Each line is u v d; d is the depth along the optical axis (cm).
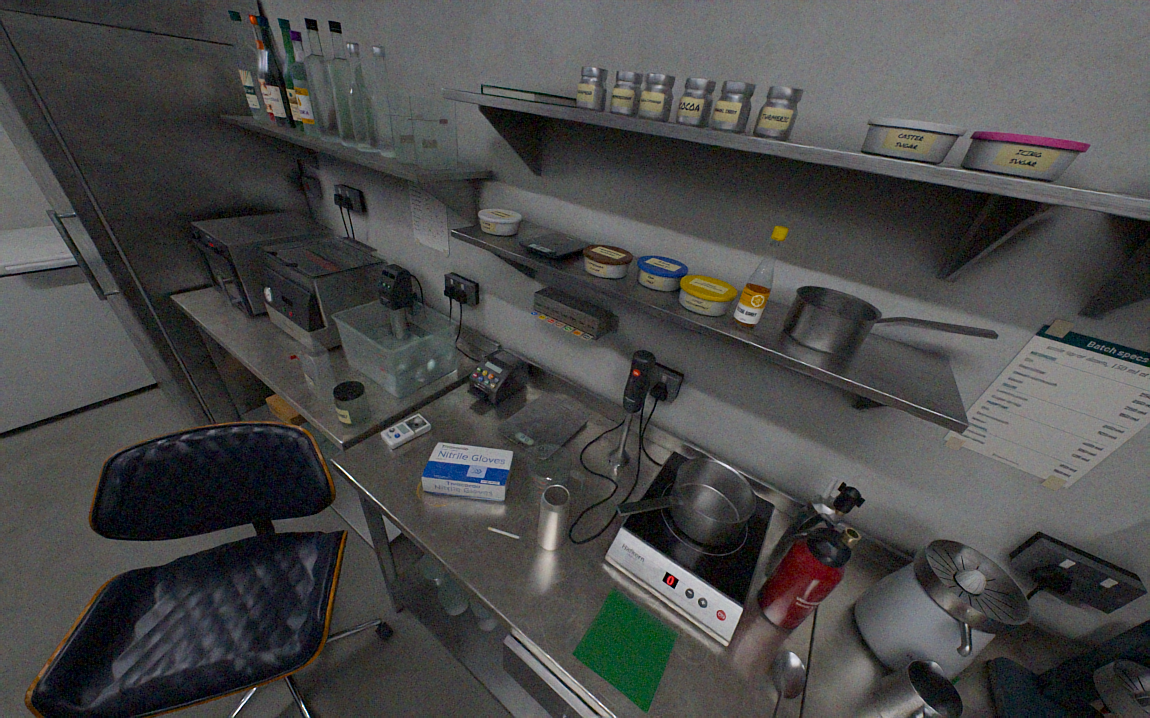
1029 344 70.2
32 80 121.5
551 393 142.2
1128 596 73.5
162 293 164.9
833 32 68.5
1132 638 67.2
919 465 88.4
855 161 54.1
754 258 90.5
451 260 152.4
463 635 132.6
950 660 72.6
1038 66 57.9
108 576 154.8
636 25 85.0
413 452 111.9
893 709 71.5
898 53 65.2
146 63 137.8
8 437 200.7
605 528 98.7
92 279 149.6
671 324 109.5
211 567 109.7
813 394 95.3
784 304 90.8
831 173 76.4
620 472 115.3
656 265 88.6
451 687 139.5
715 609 81.0
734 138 61.0
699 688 73.7
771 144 58.6
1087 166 59.1
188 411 192.1
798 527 93.4
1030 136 48.5
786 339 75.5
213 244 150.8
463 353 155.7
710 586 83.0
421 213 150.8
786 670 77.9
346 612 154.7
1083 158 59.0
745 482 95.3
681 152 90.2
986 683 80.5
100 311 208.8
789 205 82.5
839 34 68.2
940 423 60.8
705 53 80.1
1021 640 88.8
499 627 135.9
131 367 227.7
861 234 77.6
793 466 105.9
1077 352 67.3
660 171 94.5
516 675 83.6
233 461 109.3
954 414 60.7
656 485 103.4
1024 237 65.5
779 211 83.9
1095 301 63.7
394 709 132.8
